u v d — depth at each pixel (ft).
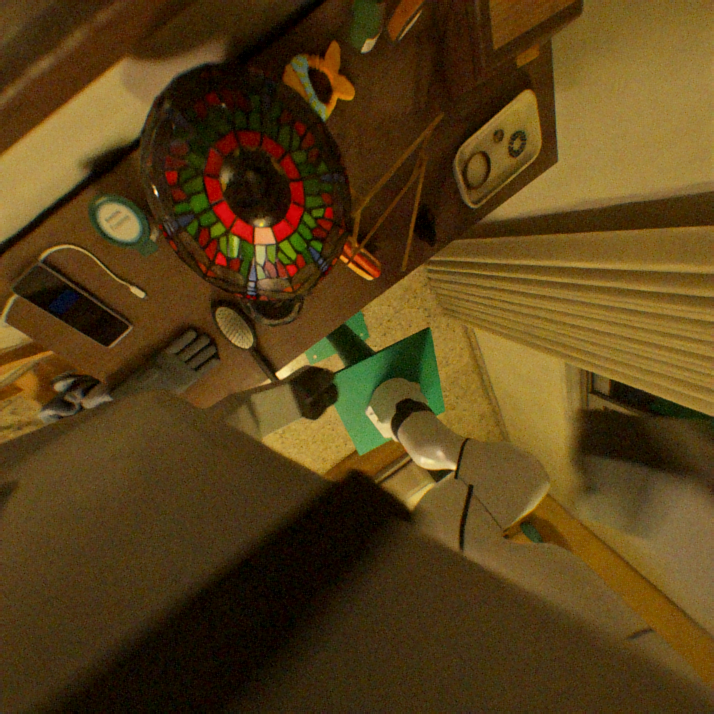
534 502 1.213
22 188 1.028
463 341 6.132
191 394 1.802
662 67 1.579
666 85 1.607
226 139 0.717
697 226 1.874
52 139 0.931
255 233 0.826
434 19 1.314
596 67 1.803
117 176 1.215
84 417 0.258
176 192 0.800
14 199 1.048
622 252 2.052
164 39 0.885
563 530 7.713
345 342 3.263
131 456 0.179
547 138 1.770
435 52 1.374
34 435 0.231
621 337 2.487
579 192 2.365
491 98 1.555
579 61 1.853
